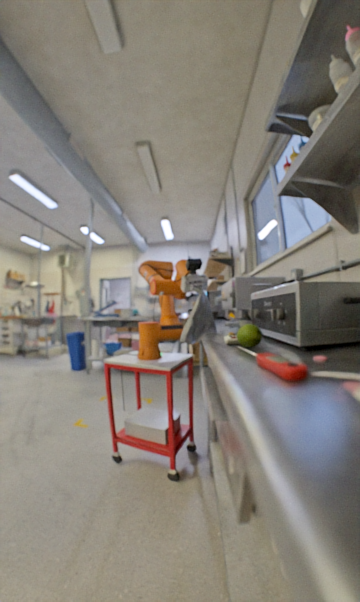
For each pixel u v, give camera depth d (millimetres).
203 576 483
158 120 2031
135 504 859
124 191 3652
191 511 821
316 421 148
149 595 409
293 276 1217
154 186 3392
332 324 417
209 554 578
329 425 138
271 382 256
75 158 2119
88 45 1038
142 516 783
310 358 359
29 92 1135
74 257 7037
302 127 714
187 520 765
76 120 1861
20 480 881
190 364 1346
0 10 605
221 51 1175
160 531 699
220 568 511
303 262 1170
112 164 2814
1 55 765
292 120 716
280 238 1638
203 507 845
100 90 1522
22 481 878
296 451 115
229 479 264
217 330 978
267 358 318
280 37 818
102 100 1652
